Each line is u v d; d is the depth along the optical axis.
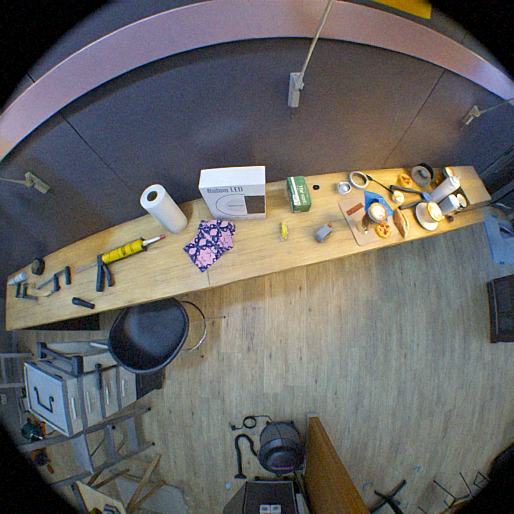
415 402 1.512
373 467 1.342
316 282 1.826
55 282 0.728
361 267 1.858
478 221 0.837
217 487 1.310
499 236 1.971
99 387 0.769
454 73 0.324
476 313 1.712
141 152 0.514
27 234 0.571
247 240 0.797
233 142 0.598
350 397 1.564
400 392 1.551
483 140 0.641
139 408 1.516
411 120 0.571
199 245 0.790
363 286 1.814
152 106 0.384
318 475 0.949
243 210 0.746
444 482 1.146
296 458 1.067
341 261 1.873
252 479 1.349
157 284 0.755
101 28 0.146
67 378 0.607
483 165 0.897
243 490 1.141
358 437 1.453
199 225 0.813
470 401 1.443
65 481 0.505
